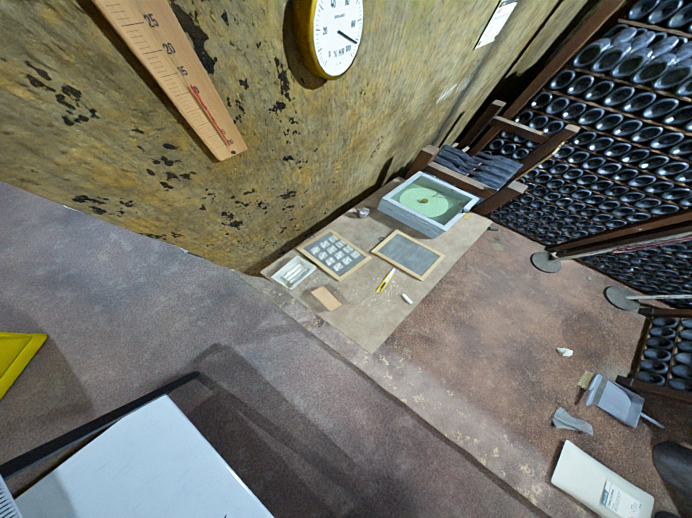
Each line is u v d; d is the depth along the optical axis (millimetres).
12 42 145
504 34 671
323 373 1263
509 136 1203
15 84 158
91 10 156
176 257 1589
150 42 180
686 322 1263
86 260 1542
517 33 735
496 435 1096
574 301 1486
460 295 1467
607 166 1070
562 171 1193
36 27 147
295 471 1049
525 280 1549
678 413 1184
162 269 1537
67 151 206
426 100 652
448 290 1481
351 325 577
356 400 1205
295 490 1017
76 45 163
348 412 1176
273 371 1255
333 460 1076
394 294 627
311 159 482
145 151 249
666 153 916
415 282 649
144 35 175
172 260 1575
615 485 956
